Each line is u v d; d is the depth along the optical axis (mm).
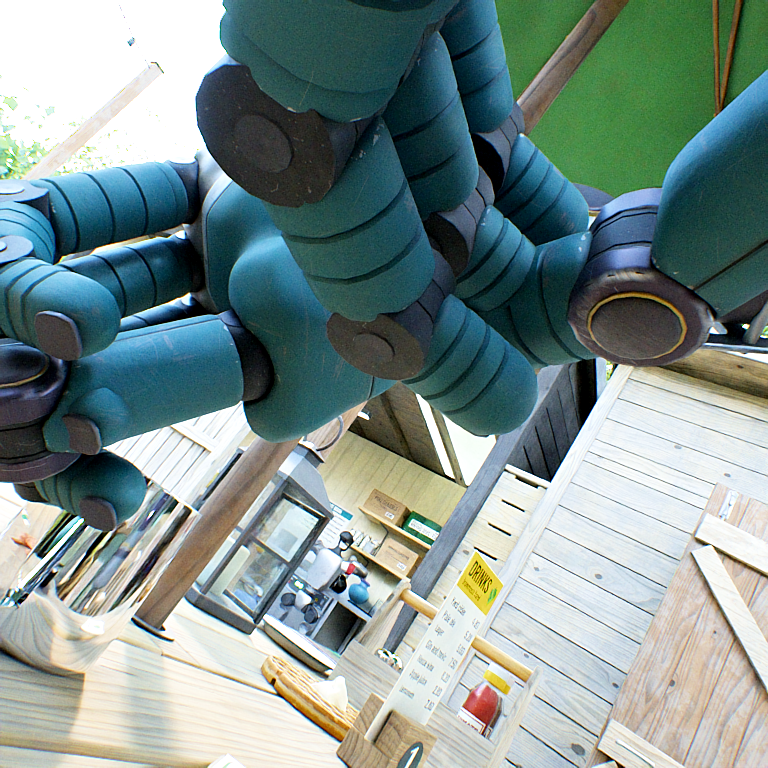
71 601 311
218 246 256
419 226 135
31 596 305
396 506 5431
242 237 249
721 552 2168
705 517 2214
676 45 1414
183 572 563
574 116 1660
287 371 237
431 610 970
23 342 190
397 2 87
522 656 2385
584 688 2272
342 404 256
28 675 298
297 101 99
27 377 191
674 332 149
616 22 1492
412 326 139
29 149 19443
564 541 2578
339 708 703
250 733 454
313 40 89
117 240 267
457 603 617
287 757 460
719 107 1428
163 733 343
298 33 89
